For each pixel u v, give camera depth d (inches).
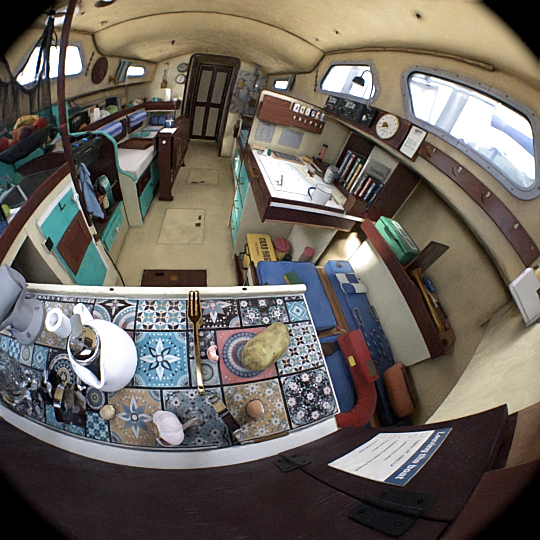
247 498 3.43
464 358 20.46
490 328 12.32
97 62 16.92
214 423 8.64
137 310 11.48
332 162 54.07
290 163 43.86
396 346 30.63
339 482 3.56
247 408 9.39
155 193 70.10
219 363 11.24
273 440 8.74
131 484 2.99
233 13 19.00
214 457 7.18
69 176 17.96
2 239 5.95
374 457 4.36
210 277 53.58
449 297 26.78
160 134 47.45
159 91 64.65
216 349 11.46
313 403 10.91
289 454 7.58
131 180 43.36
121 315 10.75
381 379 27.06
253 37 30.73
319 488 3.49
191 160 98.44
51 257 16.43
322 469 4.93
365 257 40.26
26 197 13.20
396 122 21.05
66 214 18.86
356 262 43.07
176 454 6.61
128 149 50.79
